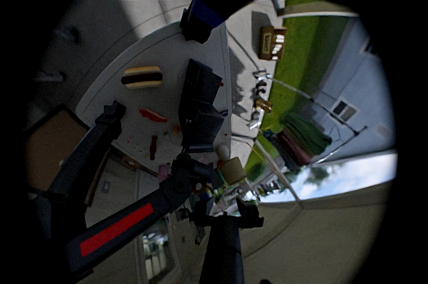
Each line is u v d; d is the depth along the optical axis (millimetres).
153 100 285
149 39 149
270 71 1098
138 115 291
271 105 1327
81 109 138
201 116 198
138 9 240
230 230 100
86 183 74
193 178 209
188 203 2936
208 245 89
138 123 313
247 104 1482
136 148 387
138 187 1215
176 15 380
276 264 592
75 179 53
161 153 500
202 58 252
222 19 68
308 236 584
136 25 313
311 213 870
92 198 438
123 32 297
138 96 246
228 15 59
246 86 1189
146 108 291
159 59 202
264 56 797
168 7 315
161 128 387
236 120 1682
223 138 664
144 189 1341
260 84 1198
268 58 764
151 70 188
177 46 196
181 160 220
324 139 572
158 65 213
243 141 2473
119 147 329
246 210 140
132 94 230
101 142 121
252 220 130
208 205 178
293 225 1022
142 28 350
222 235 92
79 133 427
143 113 290
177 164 223
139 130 335
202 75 209
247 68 970
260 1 362
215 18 69
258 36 664
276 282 375
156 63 206
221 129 581
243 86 1172
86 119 166
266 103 1338
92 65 292
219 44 231
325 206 659
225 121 542
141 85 203
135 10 235
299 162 883
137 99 251
